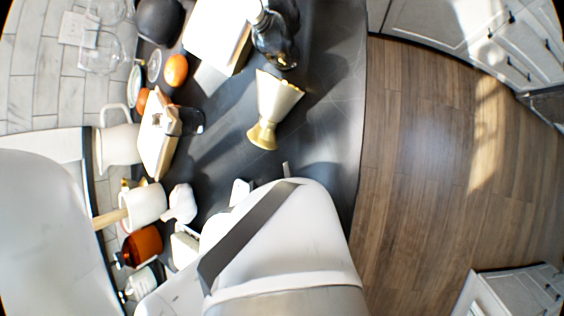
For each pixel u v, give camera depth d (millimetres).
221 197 273
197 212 299
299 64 208
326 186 215
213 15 218
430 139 847
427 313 914
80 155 231
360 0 169
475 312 513
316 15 192
